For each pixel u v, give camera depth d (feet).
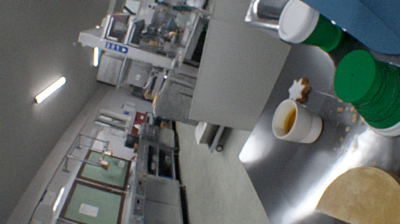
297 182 1.201
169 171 15.812
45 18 10.992
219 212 8.232
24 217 8.925
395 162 0.682
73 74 17.298
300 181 1.181
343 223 0.822
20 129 9.896
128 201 12.117
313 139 1.150
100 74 9.746
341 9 0.668
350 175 0.788
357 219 0.680
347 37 1.090
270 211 1.336
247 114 5.185
